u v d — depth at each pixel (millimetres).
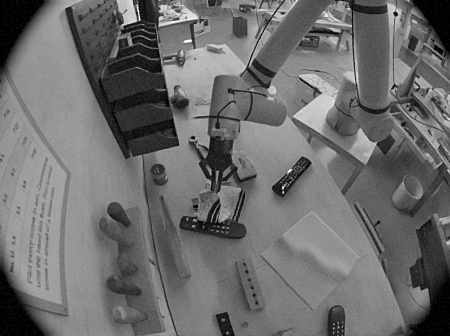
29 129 181
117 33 727
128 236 414
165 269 650
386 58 506
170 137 694
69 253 222
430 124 1548
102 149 466
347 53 3872
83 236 277
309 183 838
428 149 1407
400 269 1315
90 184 358
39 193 186
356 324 492
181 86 1285
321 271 617
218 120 585
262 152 940
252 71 724
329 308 545
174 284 620
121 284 267
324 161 2049
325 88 2212
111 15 602
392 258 1391
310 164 874
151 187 845
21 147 162
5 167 129
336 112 985
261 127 1035
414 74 1469
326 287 590
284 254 670
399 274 1290
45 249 167
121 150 628
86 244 278
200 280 630
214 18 5325
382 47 474
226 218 730
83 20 347
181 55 1467
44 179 203
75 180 301
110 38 609
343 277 592
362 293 557
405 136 1480
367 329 471
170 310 566
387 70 545
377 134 767
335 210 760
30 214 158
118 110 595
